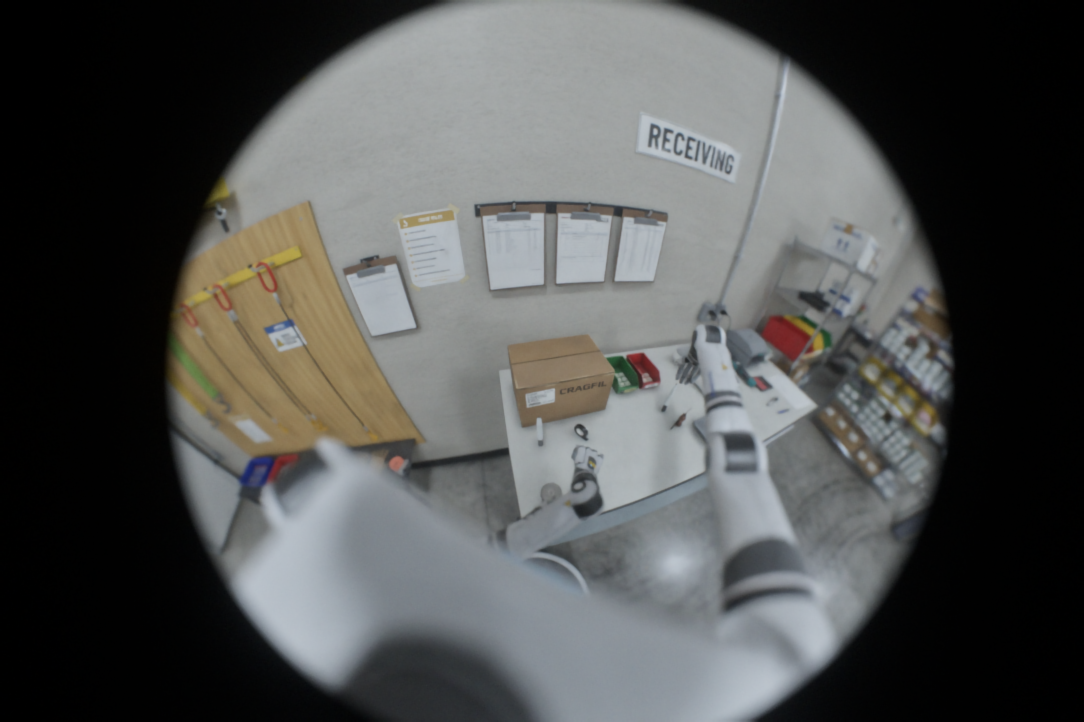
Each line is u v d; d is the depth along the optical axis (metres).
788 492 1.425
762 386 1.094
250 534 0.859
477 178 0.612
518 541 0.379
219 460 0.845
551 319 1.078
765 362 1.298
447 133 0.486
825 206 0.903
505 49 0.340
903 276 1.823
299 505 0.121
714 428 0.350
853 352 3.178
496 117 0.491
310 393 0.898
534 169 0.638
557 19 0.287
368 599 0.061
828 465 1.549
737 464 0.277
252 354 0.642
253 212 0.362
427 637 0.054
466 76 0.376
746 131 0.596
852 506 1.185
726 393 0.371
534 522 0.404
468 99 0.429
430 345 0.984
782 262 1.177
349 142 0.392
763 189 0.805
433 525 0.095
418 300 0.834
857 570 0.789
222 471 0.891
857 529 1.023
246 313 0.535
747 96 0.479
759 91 0.454
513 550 0.371
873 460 1.237
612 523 1.205
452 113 0.447
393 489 0.107
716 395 0.383
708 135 0.615
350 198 0.507
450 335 0.984
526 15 0.266
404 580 0.071
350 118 0.344
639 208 0.805
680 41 0.342
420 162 0.521
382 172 0.497
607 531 1.349
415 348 0.969
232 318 0.469
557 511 0.413
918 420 0.815
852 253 0.701
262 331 0.614
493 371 1.189
